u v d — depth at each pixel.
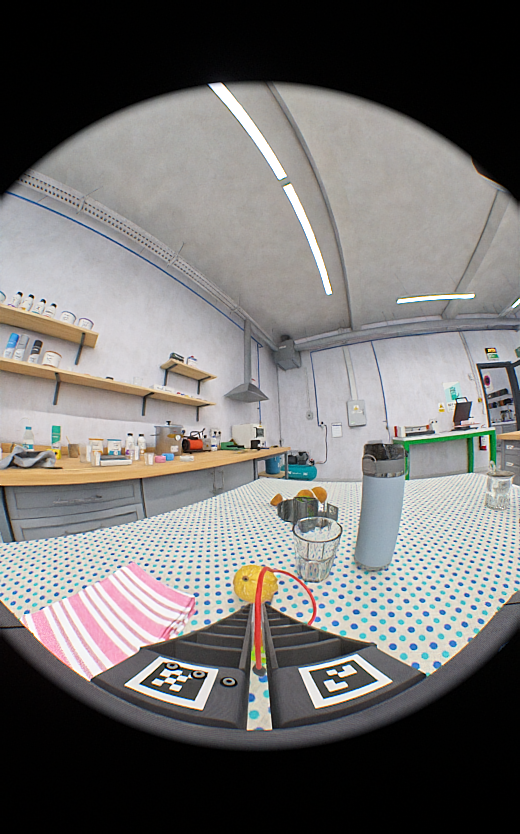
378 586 0.146
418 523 0.273
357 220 0.919
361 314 2.662
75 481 0.363
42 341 0.519
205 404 1.763
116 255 0.859
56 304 0.545
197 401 1.610
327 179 0.483
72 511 0.349
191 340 1.817
